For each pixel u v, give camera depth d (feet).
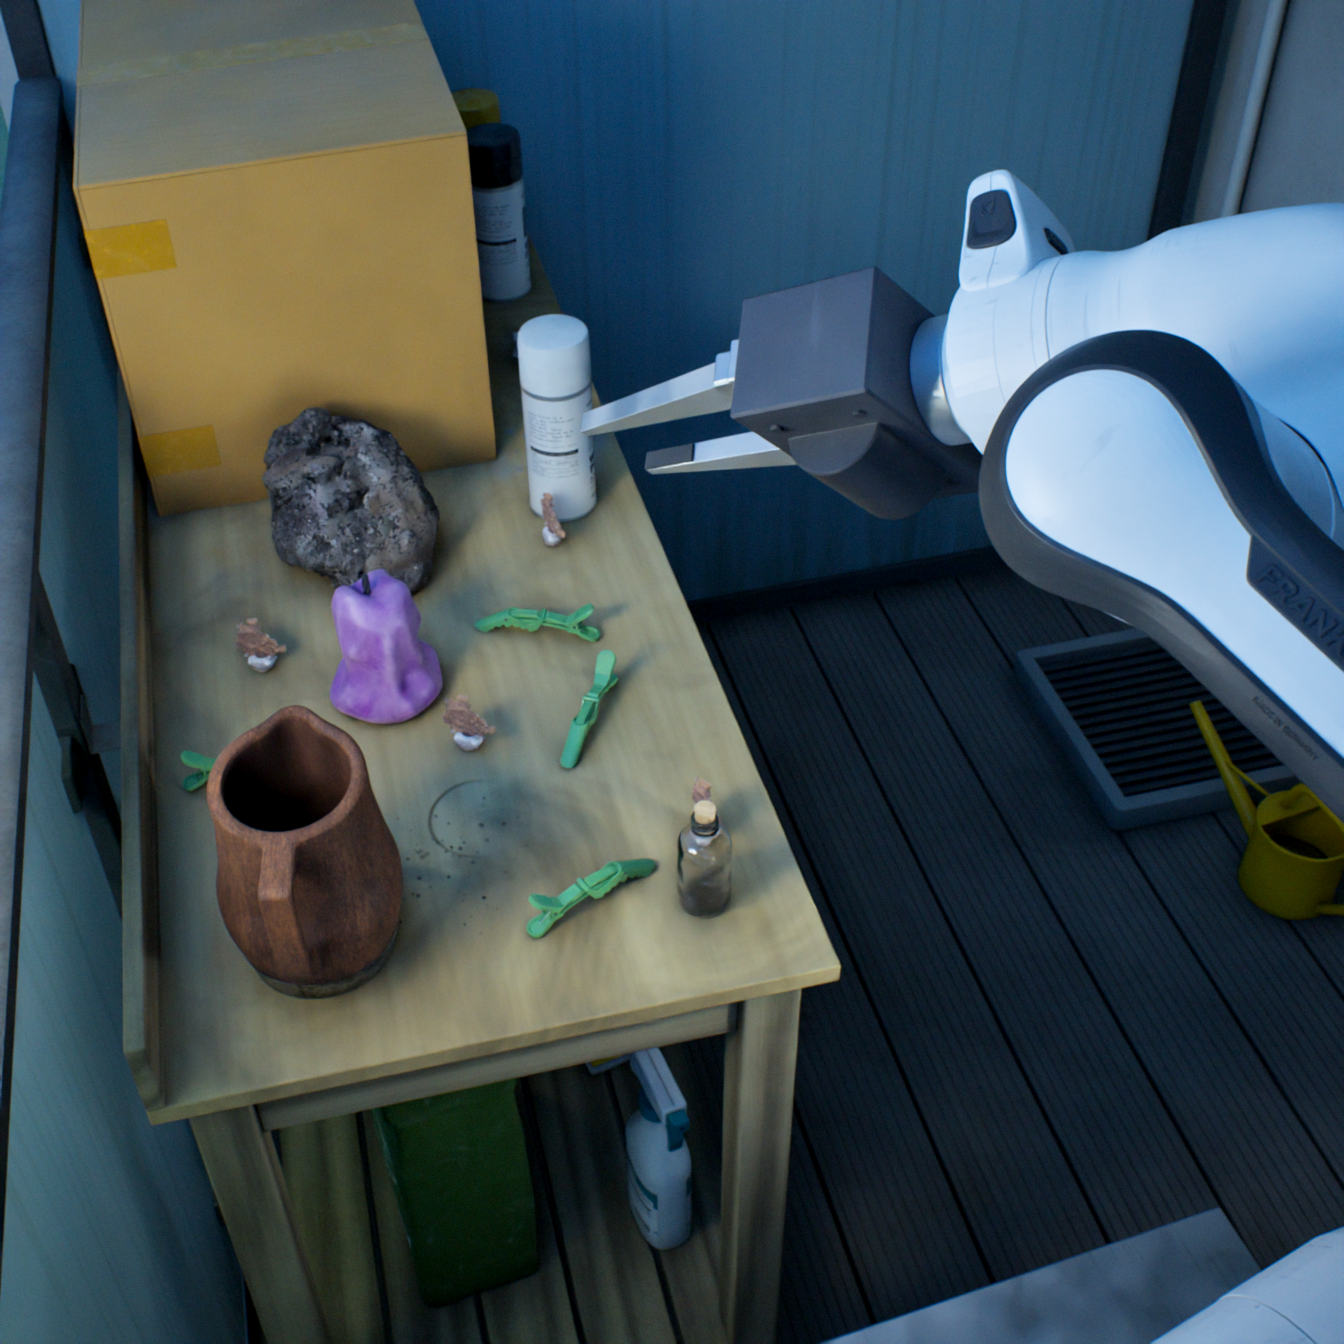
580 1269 5.324
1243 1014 6.832
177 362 4.972
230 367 5.019
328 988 3.781
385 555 4.838
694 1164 5.585
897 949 7.189
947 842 7.635
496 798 4.274
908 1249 6.141
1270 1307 2.512
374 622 4.333
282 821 3.918
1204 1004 6.880
